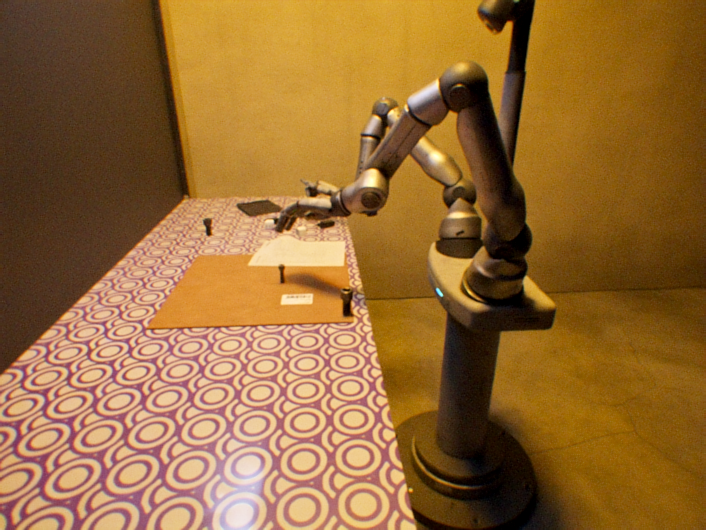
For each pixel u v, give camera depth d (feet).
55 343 3.045
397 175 8.467
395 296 9.511
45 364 2.825
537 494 5.105
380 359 7.511
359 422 2.366
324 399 2.532
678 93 8.306
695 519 4.825
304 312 3.428
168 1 7.036
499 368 7.294
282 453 2.171
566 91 8.116
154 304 3.565
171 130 6.052
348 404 2.495
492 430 5.389
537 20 7.604
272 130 7.947
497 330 3.720
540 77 7.980
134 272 4.137
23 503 1.912
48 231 3.238
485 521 4.626
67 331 3.187
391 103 4.758
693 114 8.490
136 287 3.847
